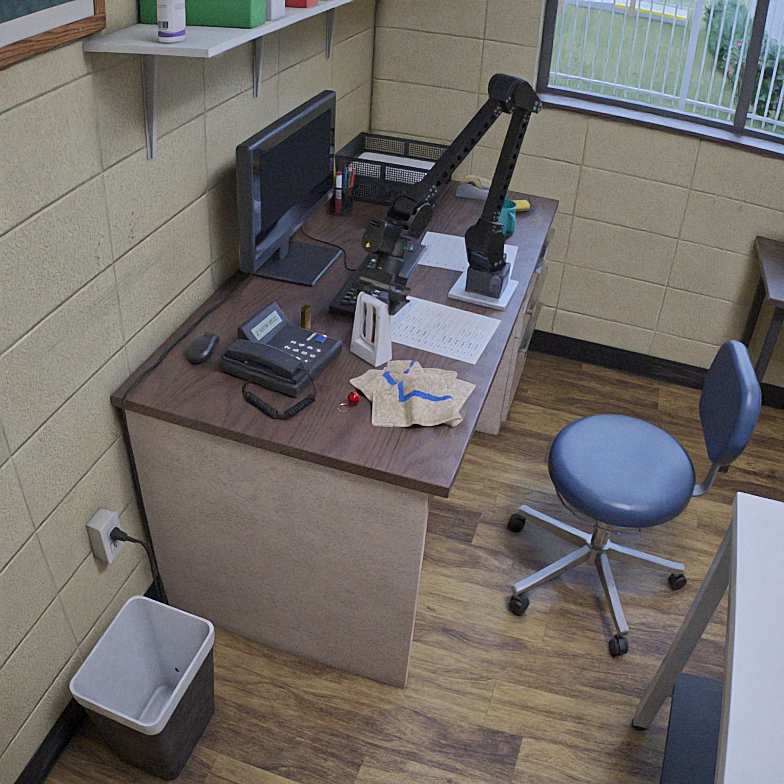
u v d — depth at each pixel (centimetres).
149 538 189.6
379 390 170.1
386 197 253.7
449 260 226.1
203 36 131.4
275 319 185.1
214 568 191.9
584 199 285.5
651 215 280.0
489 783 173.8
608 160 274.3
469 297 206.8
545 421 289.8
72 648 171.3
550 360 322.6
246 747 178.6
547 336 321.8
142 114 154.3
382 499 159.2
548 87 277.2
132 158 155.3
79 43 128.3
